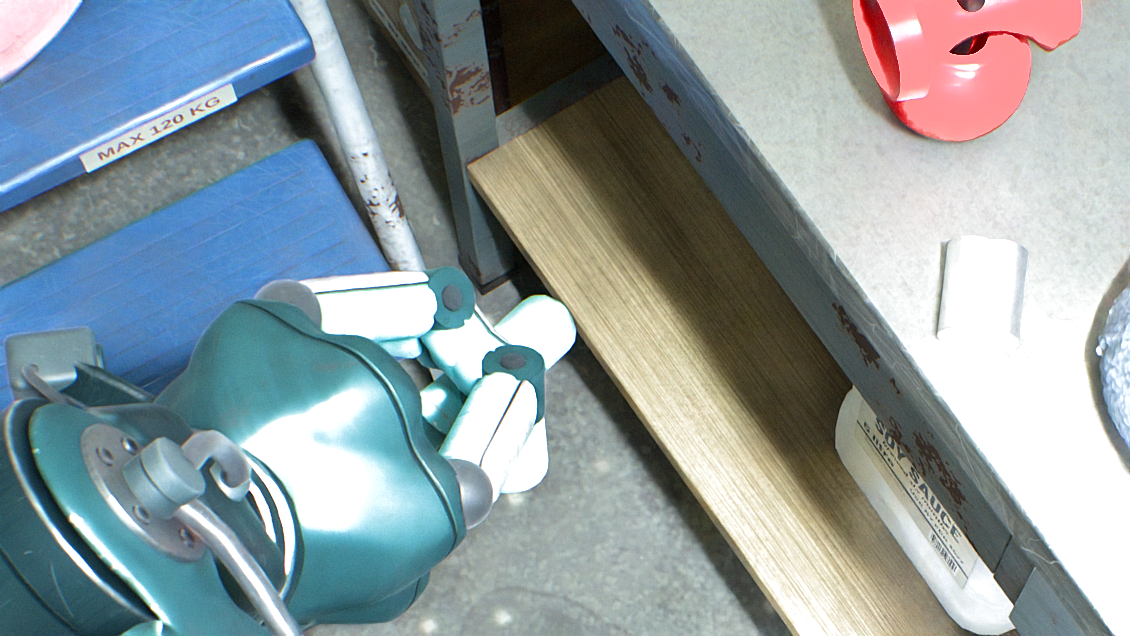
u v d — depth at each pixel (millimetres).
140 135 1315
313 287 673
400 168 1838
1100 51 986
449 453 674
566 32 1788
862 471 1522
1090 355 952
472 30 1458
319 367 641
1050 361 950
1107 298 959
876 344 970
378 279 688
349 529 642
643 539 1776
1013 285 936
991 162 970
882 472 1496
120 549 519
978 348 948
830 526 1559
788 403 1578
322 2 1385
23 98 1304
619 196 1608
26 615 515
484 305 1814
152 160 1827
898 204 963
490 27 1633
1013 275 937
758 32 978
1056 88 981
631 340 1582
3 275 1795
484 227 1714
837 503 1563
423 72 1813
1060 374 949
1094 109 980
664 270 1597
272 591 548
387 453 646
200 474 544
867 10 911
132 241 1543
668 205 1609
